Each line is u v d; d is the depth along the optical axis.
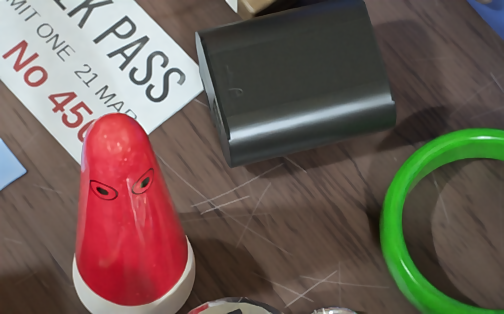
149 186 0.381
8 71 0.493
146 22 0.502
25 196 0.474
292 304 0.461
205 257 0.467
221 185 0.477
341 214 0.474
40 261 0.465
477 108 0.491
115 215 0.387
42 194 0.475
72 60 0.495
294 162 0.481
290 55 0.460
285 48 0.461
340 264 0.467
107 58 0.495
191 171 0.479
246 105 0.455
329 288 0.463
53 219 0.471
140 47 0.497
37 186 0.476
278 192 0.477
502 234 0.472
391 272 0.456
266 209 0.474
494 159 0.483
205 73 0.473
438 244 0.470
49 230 0.470
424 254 0.469
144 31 0.500
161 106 0.488
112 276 0.421
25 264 0.464
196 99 0.491
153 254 0.413
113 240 0.400
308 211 0.474
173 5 0.506
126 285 0.425
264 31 0.463
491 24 0.498
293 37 0.462
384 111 0.461
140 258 0.411
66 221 0.471
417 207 0.475
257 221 0.472
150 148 0.373
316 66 0.460
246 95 0.455
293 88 0.457
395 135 0.486
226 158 0.470
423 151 0.466
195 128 0.486
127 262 0.412
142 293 0.431
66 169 0.479
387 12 0.506
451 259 0.468
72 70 0.493
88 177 0.376
